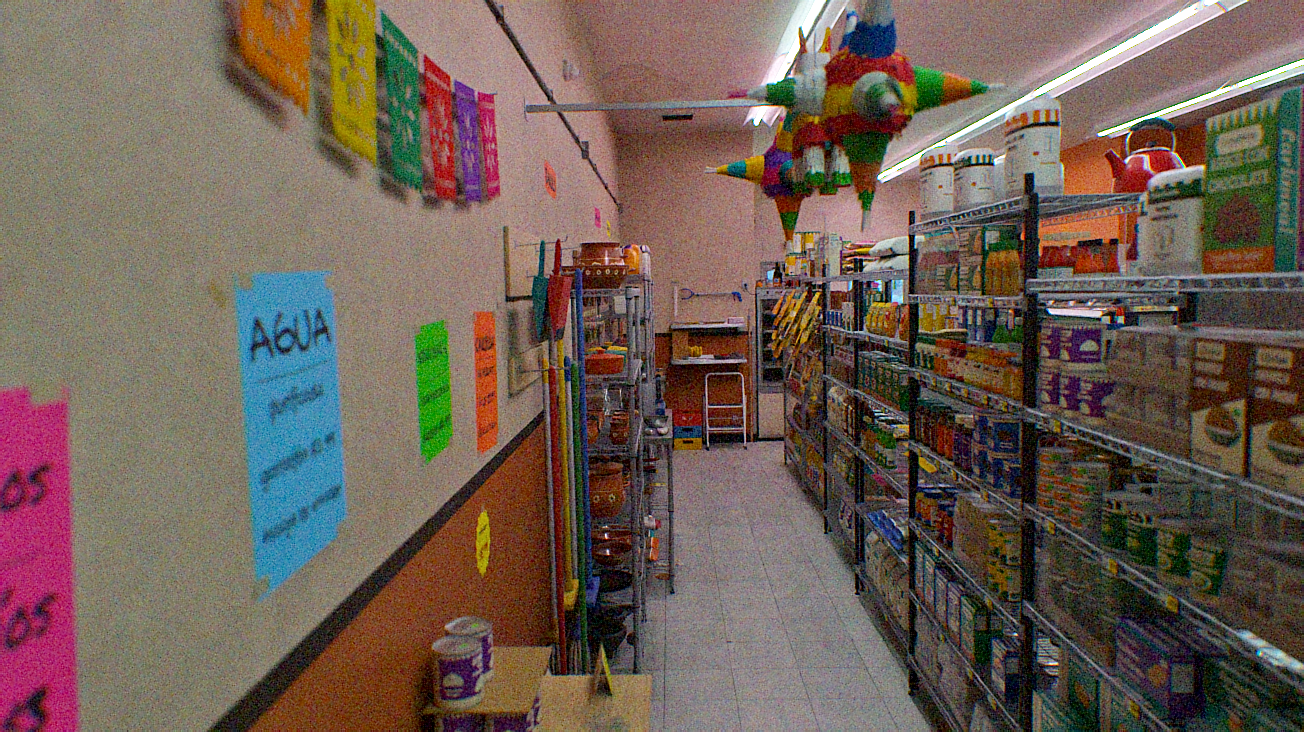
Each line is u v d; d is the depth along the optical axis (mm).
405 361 1799
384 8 1709
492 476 2642
